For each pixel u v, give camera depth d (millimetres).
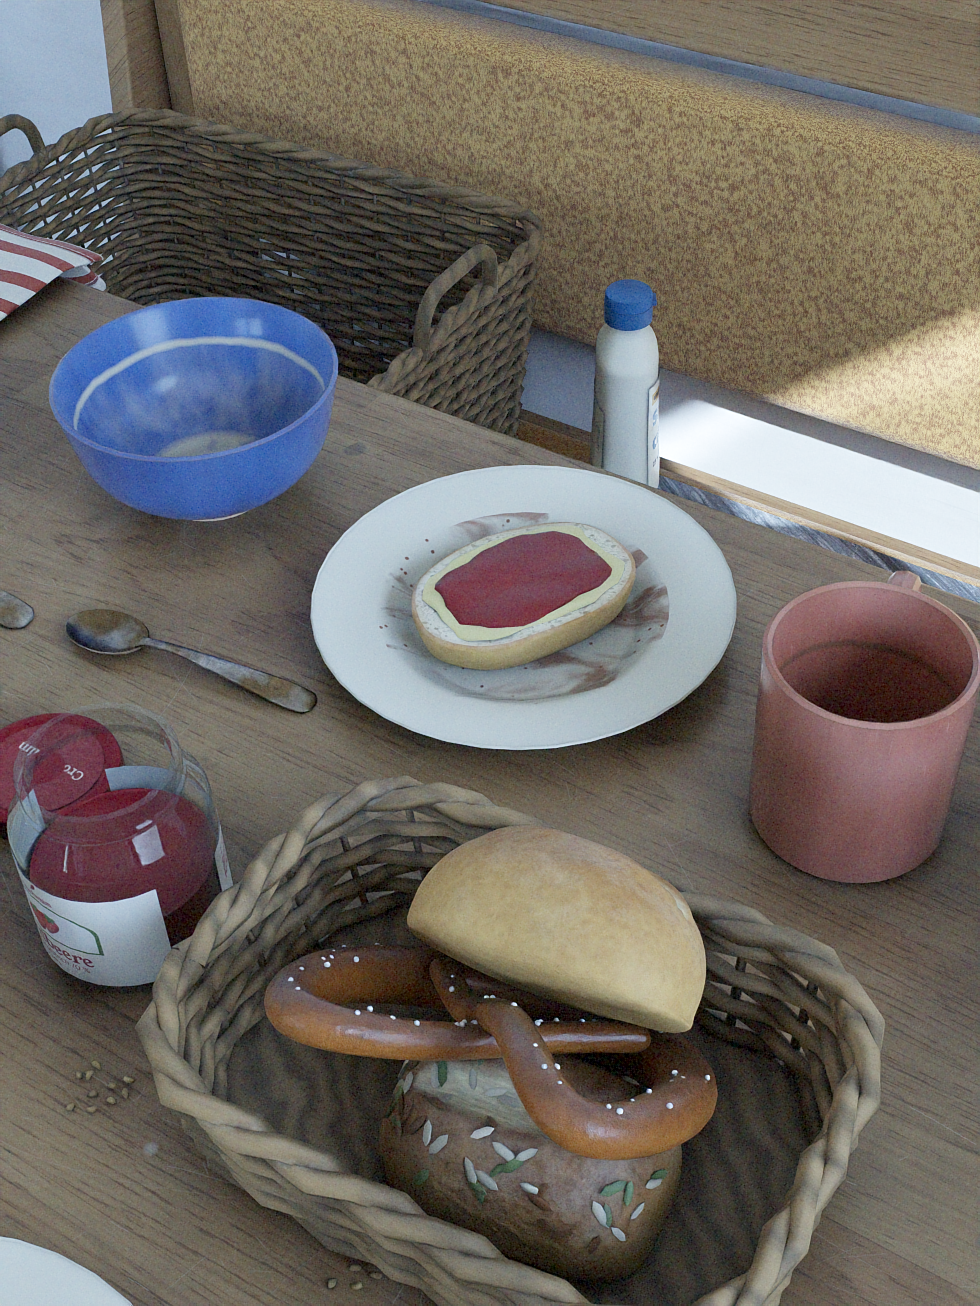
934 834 695
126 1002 673
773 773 683
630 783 747
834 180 1163
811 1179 533
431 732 746
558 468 879
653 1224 566
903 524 1407
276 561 864
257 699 793
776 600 830
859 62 1136
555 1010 631
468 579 799
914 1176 607
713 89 1187
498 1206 560
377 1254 558
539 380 1538
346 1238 570
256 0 1354
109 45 1462
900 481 1382
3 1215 608
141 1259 595
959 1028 651
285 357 915
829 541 1286
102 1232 602
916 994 663
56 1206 610
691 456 1492
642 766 754
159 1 1456
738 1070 633
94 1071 650
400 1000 632
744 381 1310
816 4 1129
